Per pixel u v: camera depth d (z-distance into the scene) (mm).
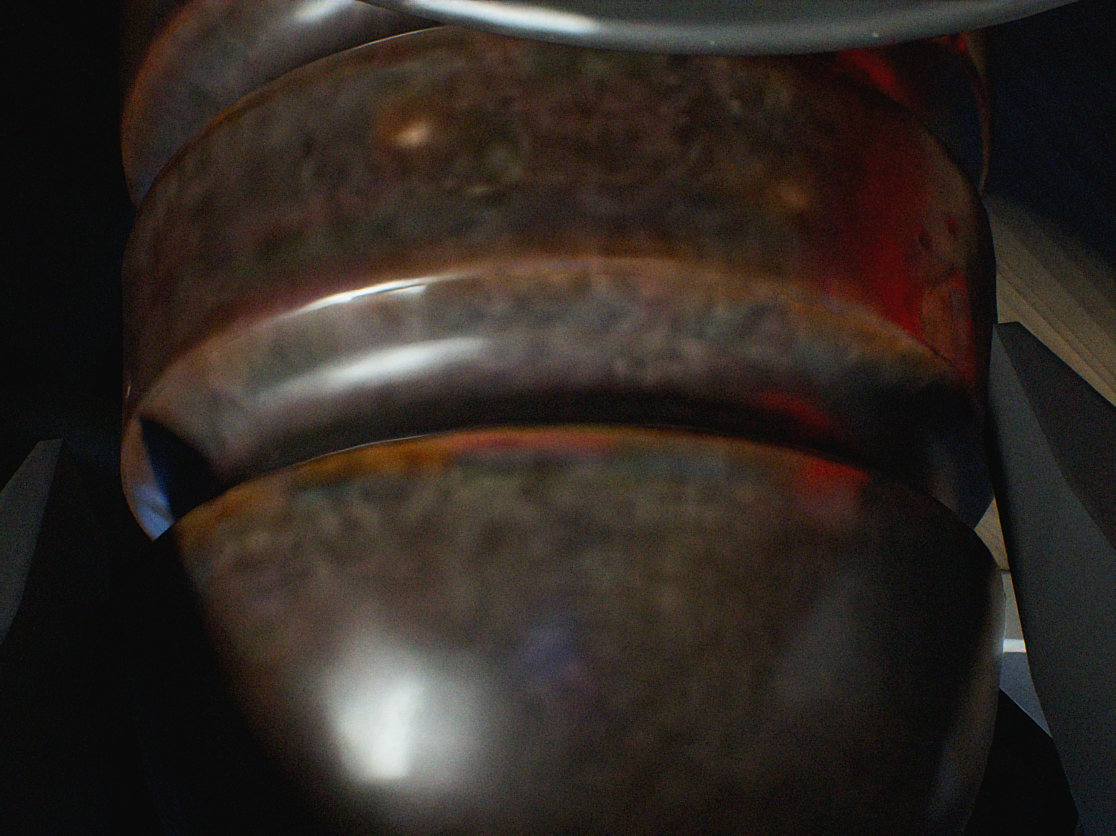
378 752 97
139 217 123
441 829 96
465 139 106
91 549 114
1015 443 108
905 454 113
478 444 98
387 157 107
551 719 95
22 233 1750
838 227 108
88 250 1799
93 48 1940
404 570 97
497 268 102
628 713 95
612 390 103
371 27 117
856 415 110
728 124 107
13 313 1739
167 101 129
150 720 110
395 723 96
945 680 105
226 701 102
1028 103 212
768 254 105
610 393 103
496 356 104
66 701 105
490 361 104
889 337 108
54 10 1895
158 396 114
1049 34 200
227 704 102
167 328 114
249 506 103
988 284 123
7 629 97
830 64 119
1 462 1376
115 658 1984
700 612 96
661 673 95
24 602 99
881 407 111
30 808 99
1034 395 104
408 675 96
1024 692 333
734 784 96
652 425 99
